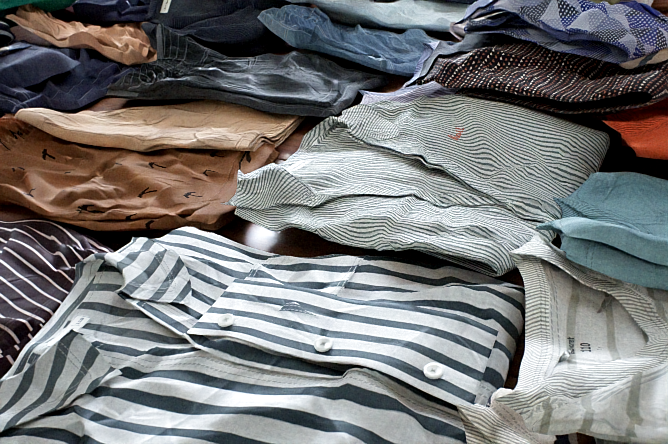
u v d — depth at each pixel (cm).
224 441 35.0
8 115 75.4
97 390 39.9
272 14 93.3
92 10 111.5
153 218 58.4
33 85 88.6
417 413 35.8
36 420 38.6
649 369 32.5
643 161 59.5
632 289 39.4
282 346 39.5
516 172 54.6
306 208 53.9
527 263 41.7
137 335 43.3
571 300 39.8
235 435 35.2
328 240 50.1
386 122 64.8
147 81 84.6
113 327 44.2
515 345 40.8
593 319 39.0
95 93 88.2
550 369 34.5
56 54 88.7
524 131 57.5
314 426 35.3
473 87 61.1
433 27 90.5
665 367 32.9
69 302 47.2
